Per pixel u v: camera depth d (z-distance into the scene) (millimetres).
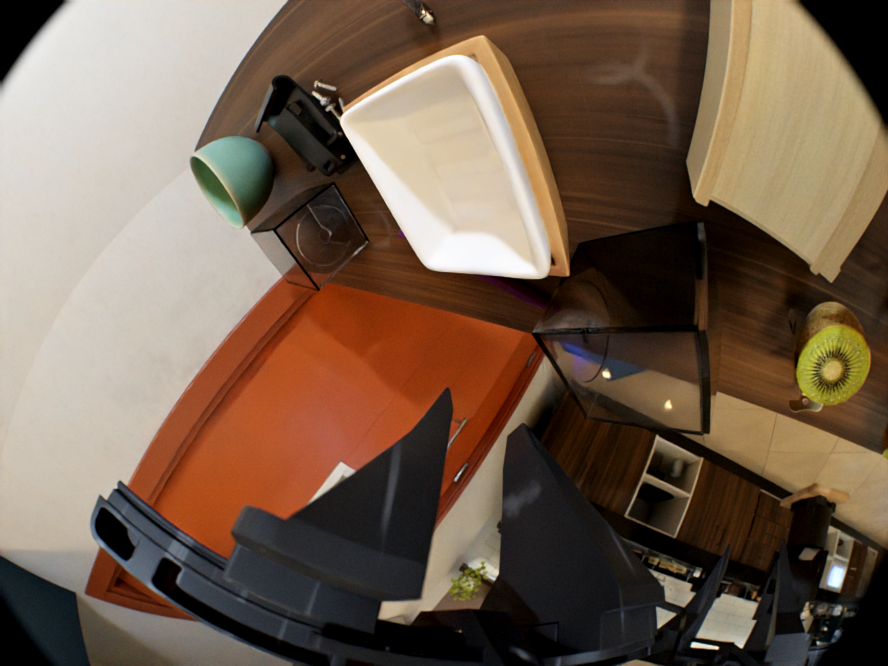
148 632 332
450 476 1570
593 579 53
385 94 103
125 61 141
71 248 235
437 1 80
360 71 139
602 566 53
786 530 916
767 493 1211
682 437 1762
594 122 103
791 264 72
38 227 155
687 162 83
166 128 296
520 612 65
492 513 2294
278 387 684
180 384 484
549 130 121
